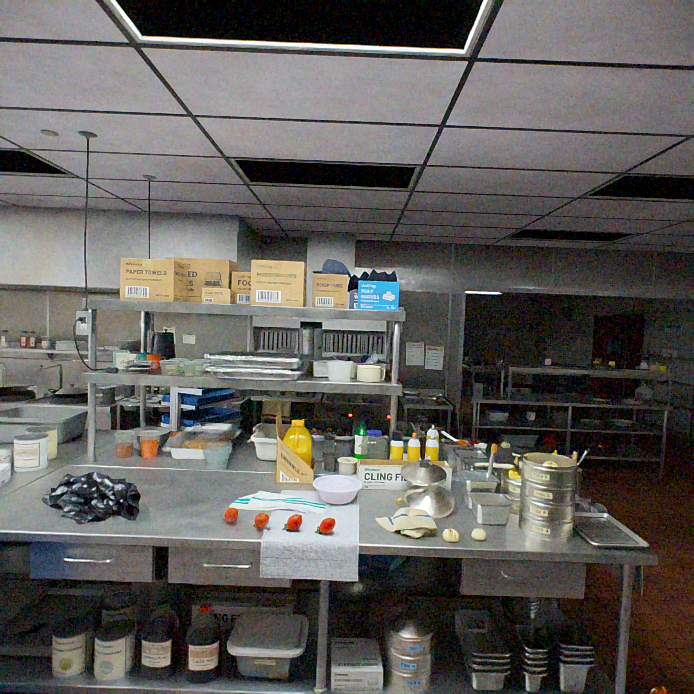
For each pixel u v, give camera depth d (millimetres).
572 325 11679
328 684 2064
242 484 2550
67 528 1964
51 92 2178
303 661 2195
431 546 1932
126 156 3042
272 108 2249
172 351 3352
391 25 1598
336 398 5713
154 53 1810
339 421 3410
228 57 1817
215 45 1740
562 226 4628
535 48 1680
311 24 1610
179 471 2718
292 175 3340
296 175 3336
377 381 2862
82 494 2110
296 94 2097
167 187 3763
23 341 5771
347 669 2038
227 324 5930
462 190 3514
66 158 3132
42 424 3097
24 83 2101
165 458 2948
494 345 13760
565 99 2048
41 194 4165
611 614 3080
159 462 2866
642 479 5890
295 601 2542
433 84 1961
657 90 1942
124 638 2051
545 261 5890
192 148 2839
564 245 5698
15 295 5910
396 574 2977
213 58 1828
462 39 1661
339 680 2027
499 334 13743
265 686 2039
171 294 2800
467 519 2212
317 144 2694
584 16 1498
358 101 2141
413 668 2029
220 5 1530
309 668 2153
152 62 1876
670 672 2580
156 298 2798
